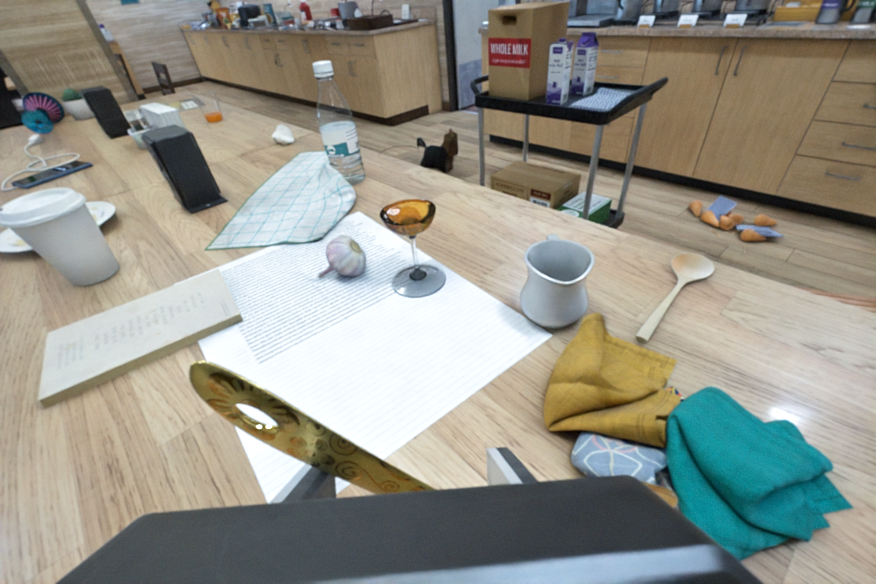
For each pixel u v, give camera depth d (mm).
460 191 703
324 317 464
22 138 1326
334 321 457
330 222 636
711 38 2151
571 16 2866
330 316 465
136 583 51
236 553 56
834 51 1854
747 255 2037
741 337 386
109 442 355
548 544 55
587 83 1733
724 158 2382
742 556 241
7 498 321
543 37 1665
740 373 354
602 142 2879
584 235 555
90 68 1568
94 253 549
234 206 737
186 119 1336
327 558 54
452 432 333
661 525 59
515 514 63
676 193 2629
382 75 4067
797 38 1919
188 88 7660
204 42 7038
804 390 335
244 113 1331
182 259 600
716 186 2567
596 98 1684
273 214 687
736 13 2110
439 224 616
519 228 585
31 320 511
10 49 1413
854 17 1868
